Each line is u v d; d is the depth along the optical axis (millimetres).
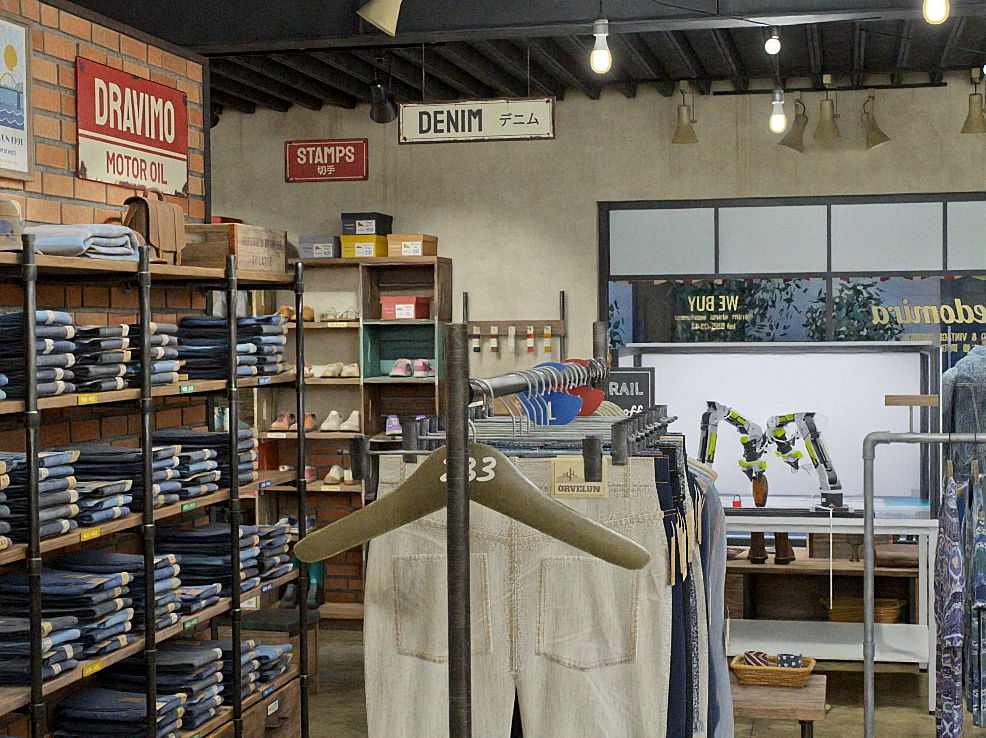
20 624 3867
